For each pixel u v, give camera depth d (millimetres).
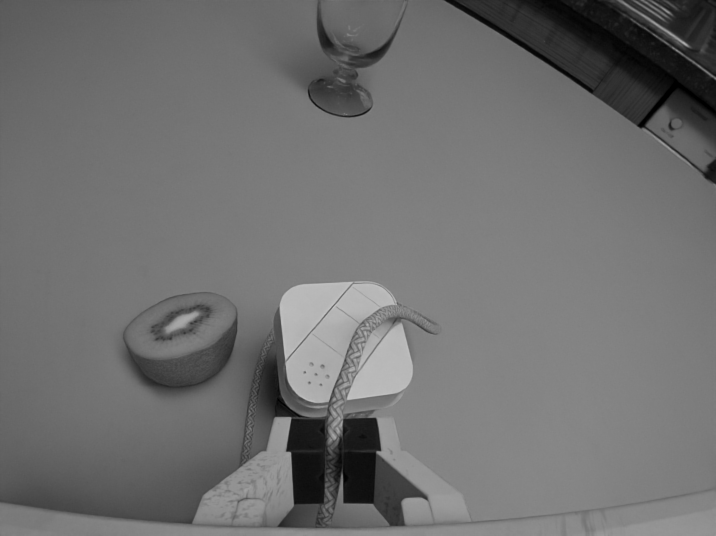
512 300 301
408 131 381
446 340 271
